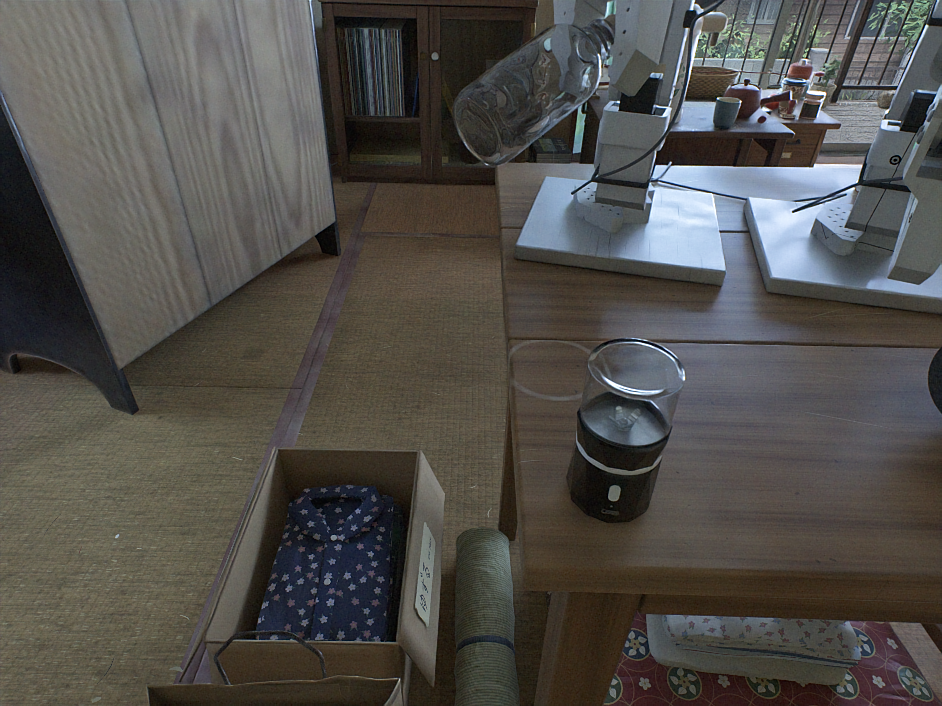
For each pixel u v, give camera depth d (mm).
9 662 955
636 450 290
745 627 747
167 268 1399
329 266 2005
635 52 289
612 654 416
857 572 303
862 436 382
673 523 324
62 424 1380
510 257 570
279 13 1540
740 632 744
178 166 1360
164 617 1014
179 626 1002
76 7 1081
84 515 1179
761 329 478
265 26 1506
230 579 821
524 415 391
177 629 998
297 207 1792
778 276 516
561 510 330
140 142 1258
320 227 1926
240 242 1602
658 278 542
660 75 504
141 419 1397
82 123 1137
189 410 1425
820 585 306
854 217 523
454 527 1170
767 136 1744
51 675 939
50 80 1068
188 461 1295
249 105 1517
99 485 1239
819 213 588
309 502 974
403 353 1621
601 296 515
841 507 336
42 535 1142
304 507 967
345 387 1502
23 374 1521
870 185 500
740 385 420
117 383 1354
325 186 1899
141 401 1447
